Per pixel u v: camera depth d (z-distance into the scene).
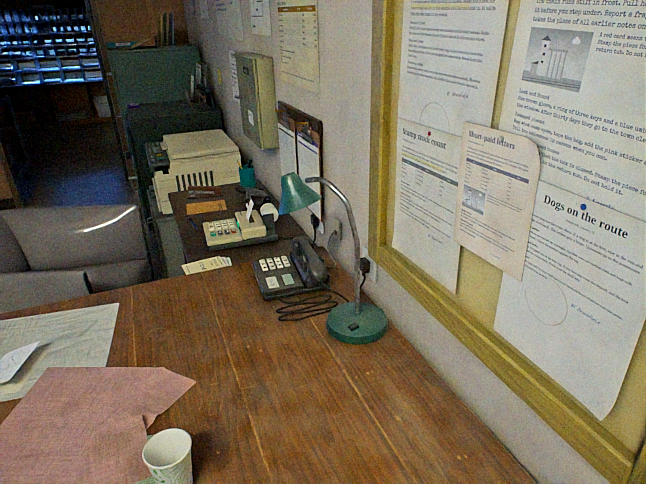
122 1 3.900
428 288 1.040
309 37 1.495
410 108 0.996
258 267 1.461
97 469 0.868
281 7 1.688
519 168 0.732
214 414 0.985
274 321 1.277
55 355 1.170
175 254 2.623
